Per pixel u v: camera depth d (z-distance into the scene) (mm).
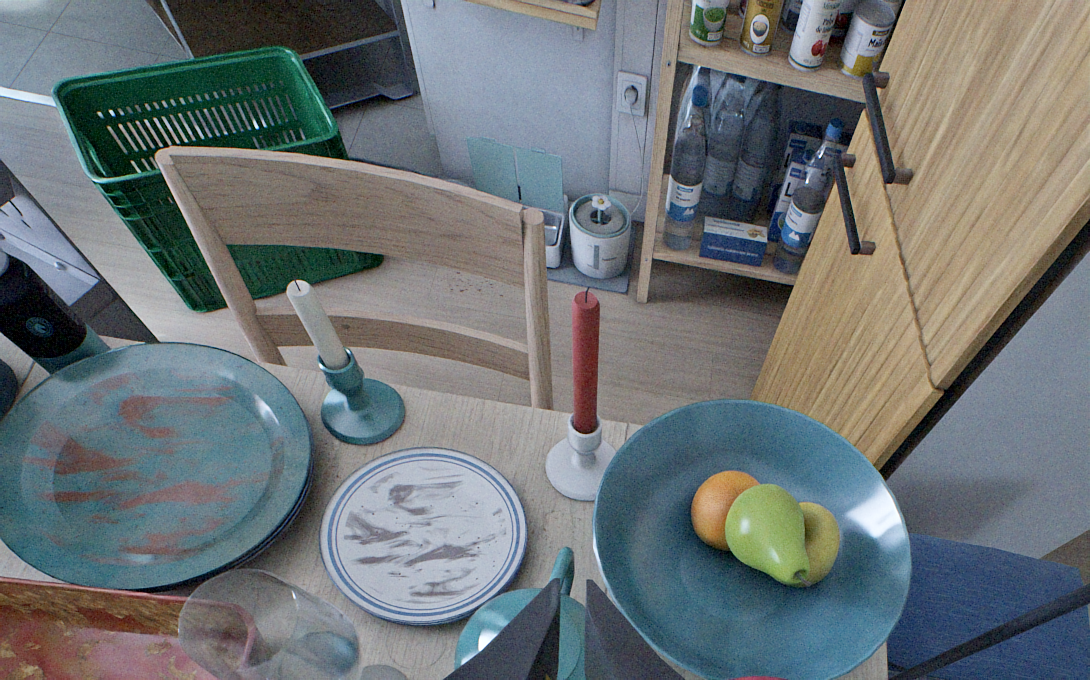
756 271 1491
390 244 582
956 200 611
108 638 449
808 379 1007
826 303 929
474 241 565
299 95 1377
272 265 1409
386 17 1587
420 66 1420
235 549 452
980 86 572
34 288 441
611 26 1313
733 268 1486
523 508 507
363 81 1734
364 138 1663
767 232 1541
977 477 832
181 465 481
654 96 1416
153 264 1441
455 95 1469
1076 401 683
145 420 489
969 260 594
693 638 492
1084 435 748
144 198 1182
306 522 505
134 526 460
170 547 458
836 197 892
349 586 467
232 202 537
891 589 481
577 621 405
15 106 1538
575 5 1147
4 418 458
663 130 1207
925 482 839
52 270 989
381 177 520
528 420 566
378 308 1488
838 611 511
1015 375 638
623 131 1493
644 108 1435
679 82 1384
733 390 1554
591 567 526
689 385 1540
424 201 536
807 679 441
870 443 798
